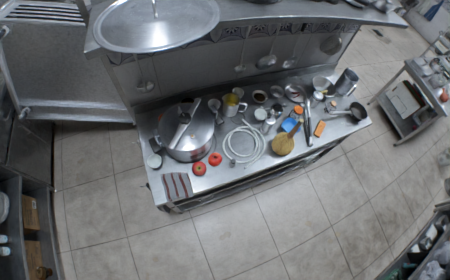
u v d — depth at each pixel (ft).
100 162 5.778
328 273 4.818
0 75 3.530
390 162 6.742
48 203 4.491
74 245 4.529
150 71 2.870
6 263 2.646
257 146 3.380
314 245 5.207
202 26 1.454
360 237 5.347
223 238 5.167
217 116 3.131
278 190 5.923
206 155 3.265
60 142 5.908
